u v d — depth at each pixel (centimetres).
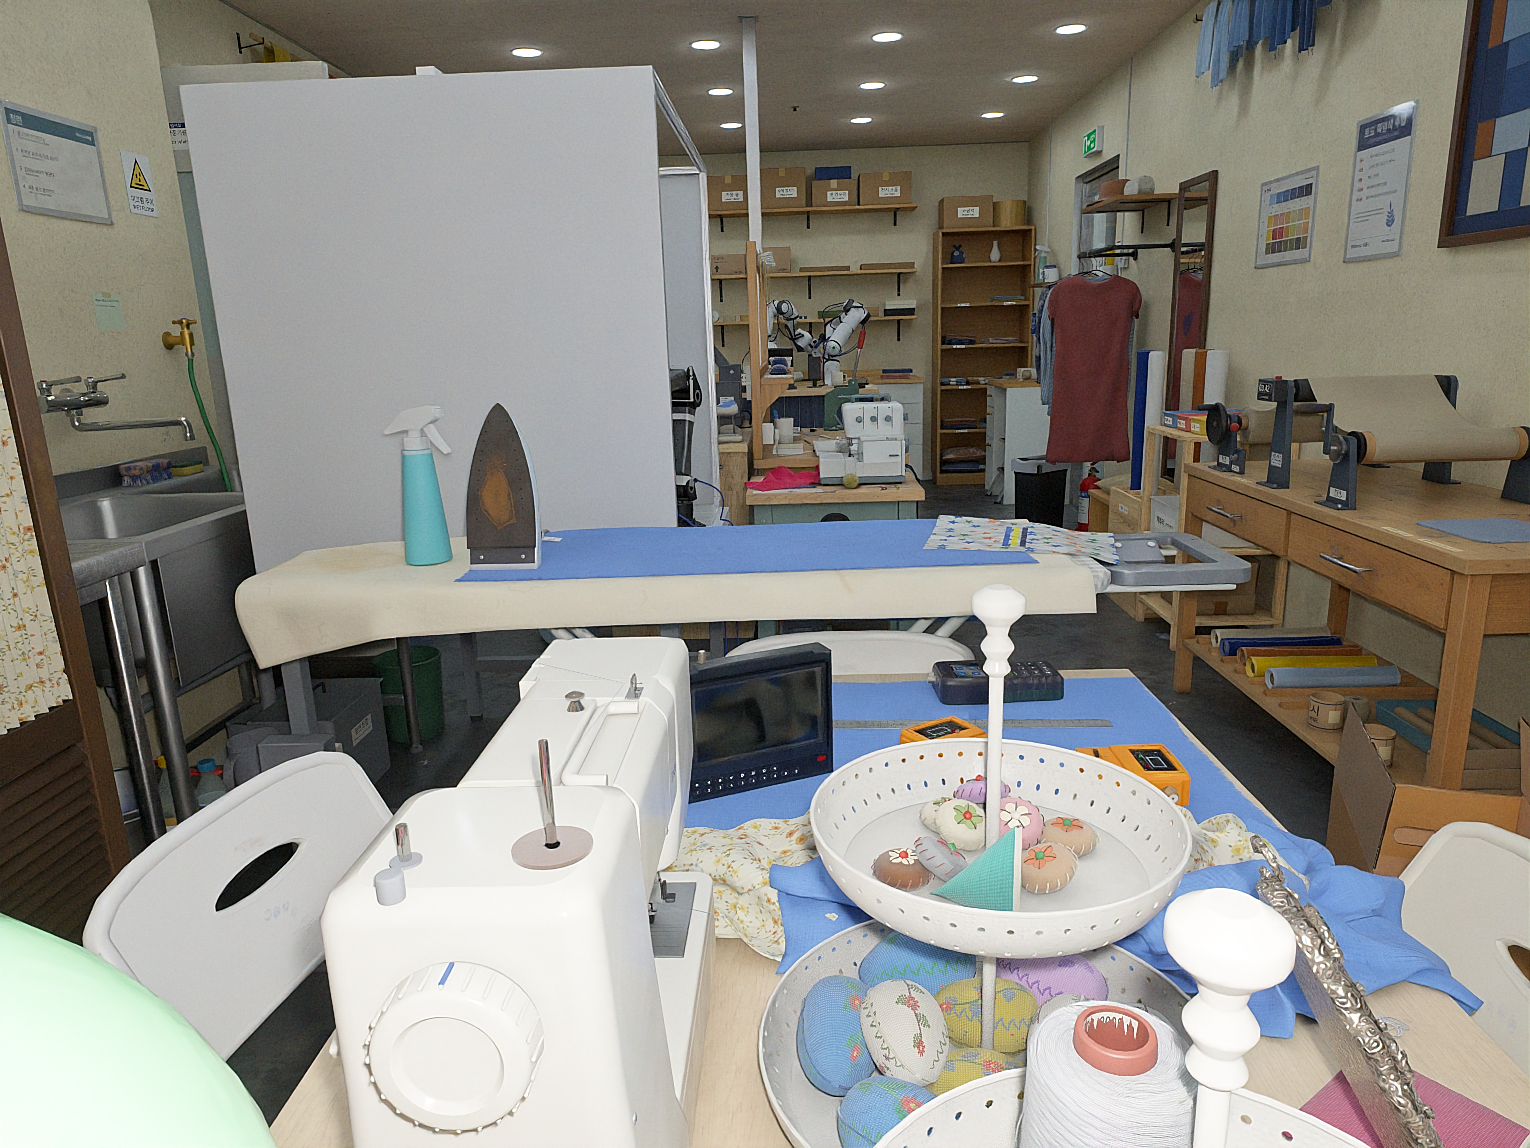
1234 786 115.5
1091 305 522.4
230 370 202.6
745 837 98.6
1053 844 64.7
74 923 151.9
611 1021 44.8
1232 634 328.8
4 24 228.8
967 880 60.6
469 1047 41.4
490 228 194.7
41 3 240.3
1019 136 766.3
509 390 202.1
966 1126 42.2
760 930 89.6
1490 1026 88.9
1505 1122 65.1
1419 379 271.5
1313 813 260.5
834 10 449.4
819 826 68.4
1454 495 258.8
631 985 49.1
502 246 195.4
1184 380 442.4
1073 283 519.8
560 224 194.1
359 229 195.4
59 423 242.9
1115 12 465.7
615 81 187.7
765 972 84.7
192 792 199.4
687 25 464.2
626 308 197.6
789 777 119.8
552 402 202.4
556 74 187.7
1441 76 286.8
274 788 117.8
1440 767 204.1
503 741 59.4
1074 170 661.6
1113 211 531.0
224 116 191.0
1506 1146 63.3
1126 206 513.8
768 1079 69.2
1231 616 393.1
